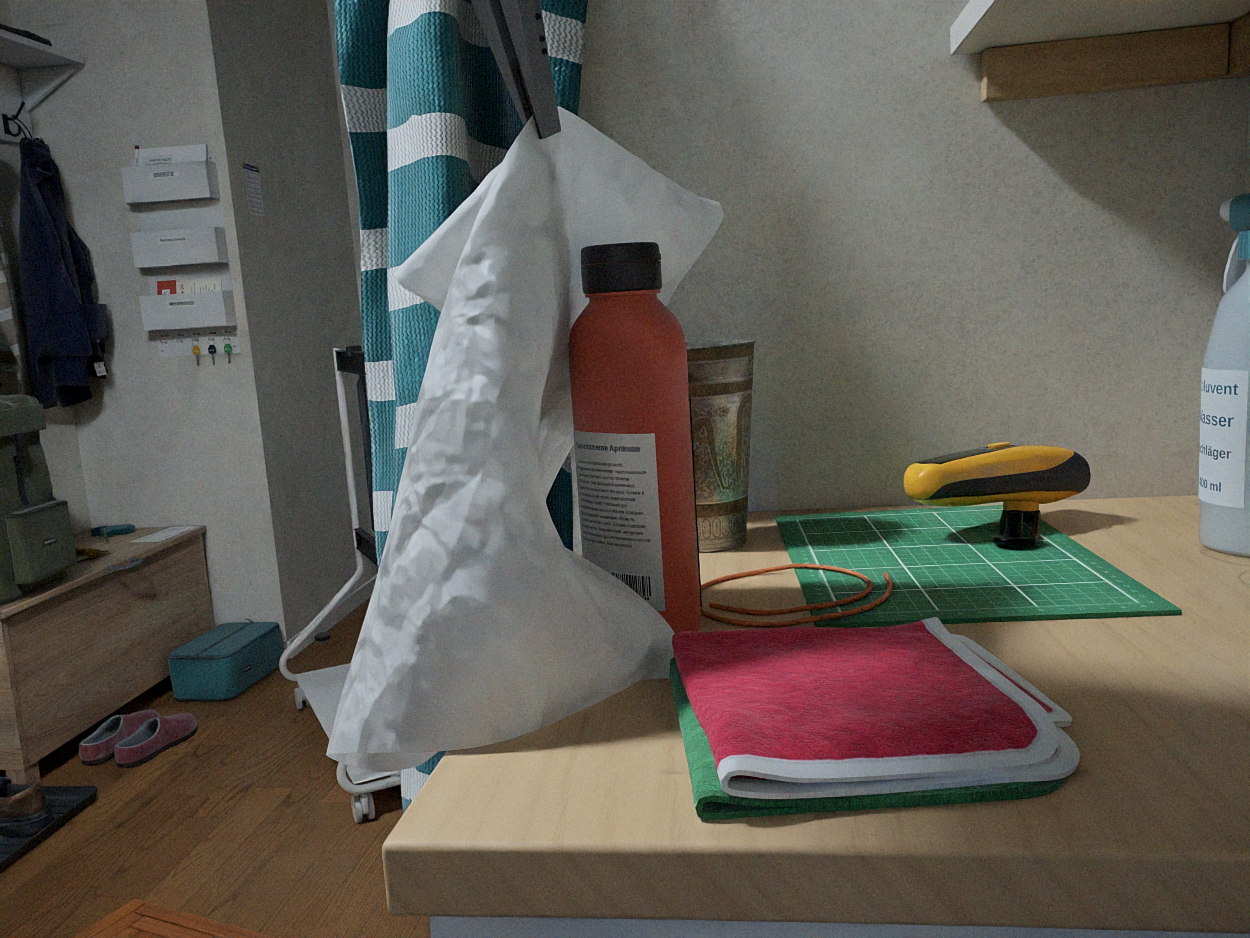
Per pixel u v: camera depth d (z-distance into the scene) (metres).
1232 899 0.324
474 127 0.802
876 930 0.350
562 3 0.758
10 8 3.253
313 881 2.117
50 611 2.722
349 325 4.135
